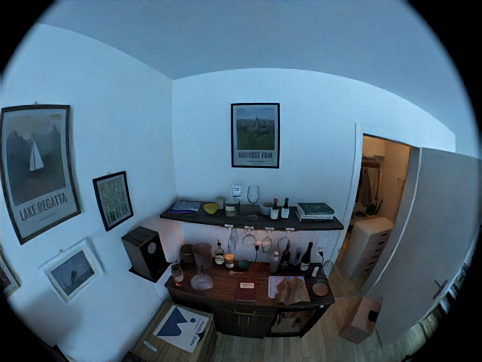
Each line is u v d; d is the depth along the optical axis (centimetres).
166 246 105.3
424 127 55.3
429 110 42.5
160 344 51.7
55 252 25.1
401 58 22.7
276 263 103.7
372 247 137.6
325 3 19.0
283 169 100.7
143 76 67.8
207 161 110.3
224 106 97.8
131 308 57.1
